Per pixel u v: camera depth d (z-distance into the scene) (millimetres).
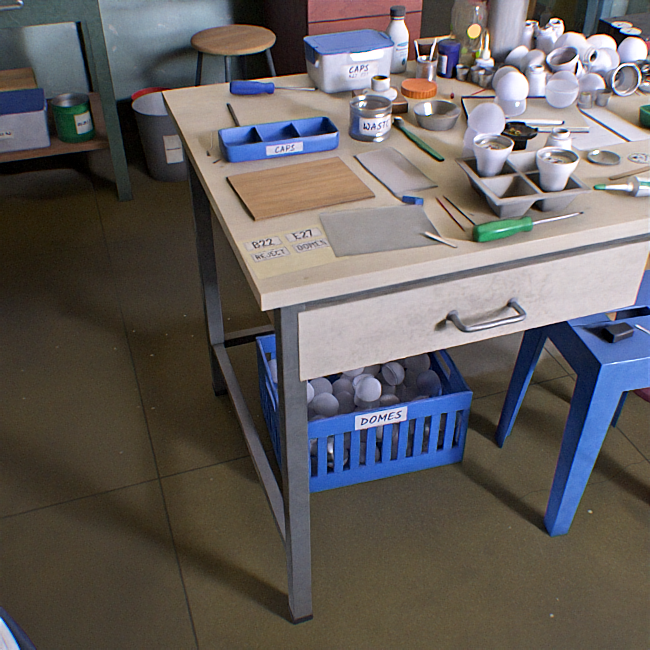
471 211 1084
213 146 1264
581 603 1434
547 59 1435
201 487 1663
